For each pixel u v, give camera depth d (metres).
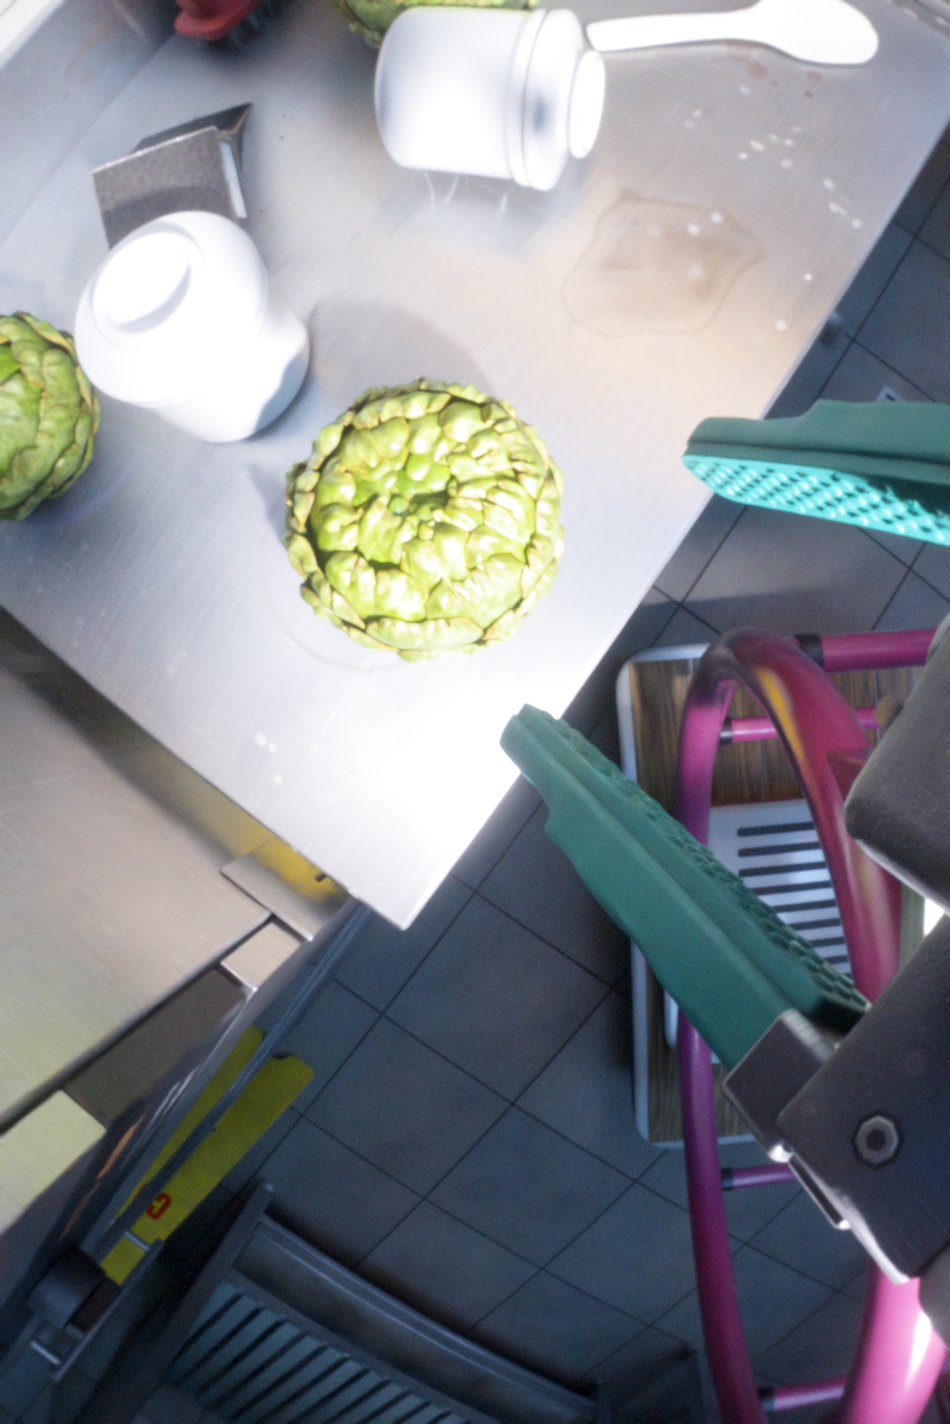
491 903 1.288
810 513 0.128
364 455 0.290
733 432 0.131
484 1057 1.307
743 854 0.952
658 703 1.037
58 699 0.420
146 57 0.393
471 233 0.371
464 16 0.271
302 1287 1.282
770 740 1.015
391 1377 1.085
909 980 0.054
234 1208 1.416
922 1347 0.220
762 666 0.469
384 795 0.397
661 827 0.109
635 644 1.225
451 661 0.387
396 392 0.305
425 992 1.316
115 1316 1.247
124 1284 0.634
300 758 0.403
